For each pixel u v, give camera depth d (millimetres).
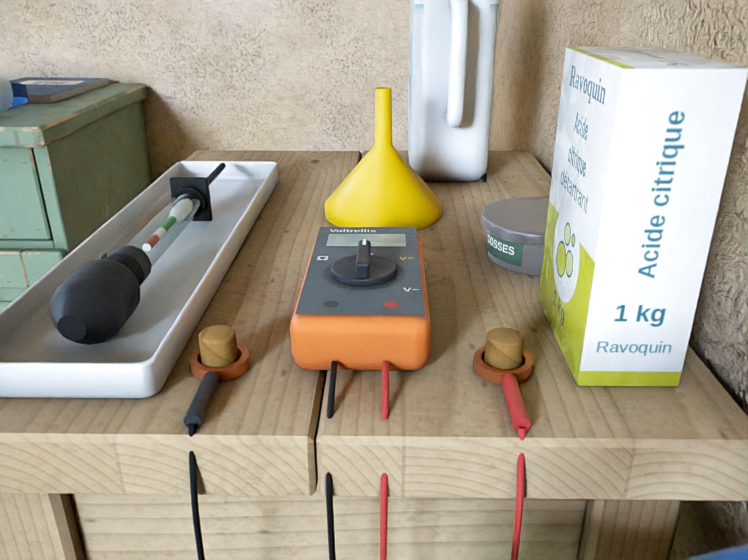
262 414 335
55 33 1271
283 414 335
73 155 1025
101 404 343
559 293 394
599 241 323
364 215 575
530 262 489
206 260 512
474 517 389
